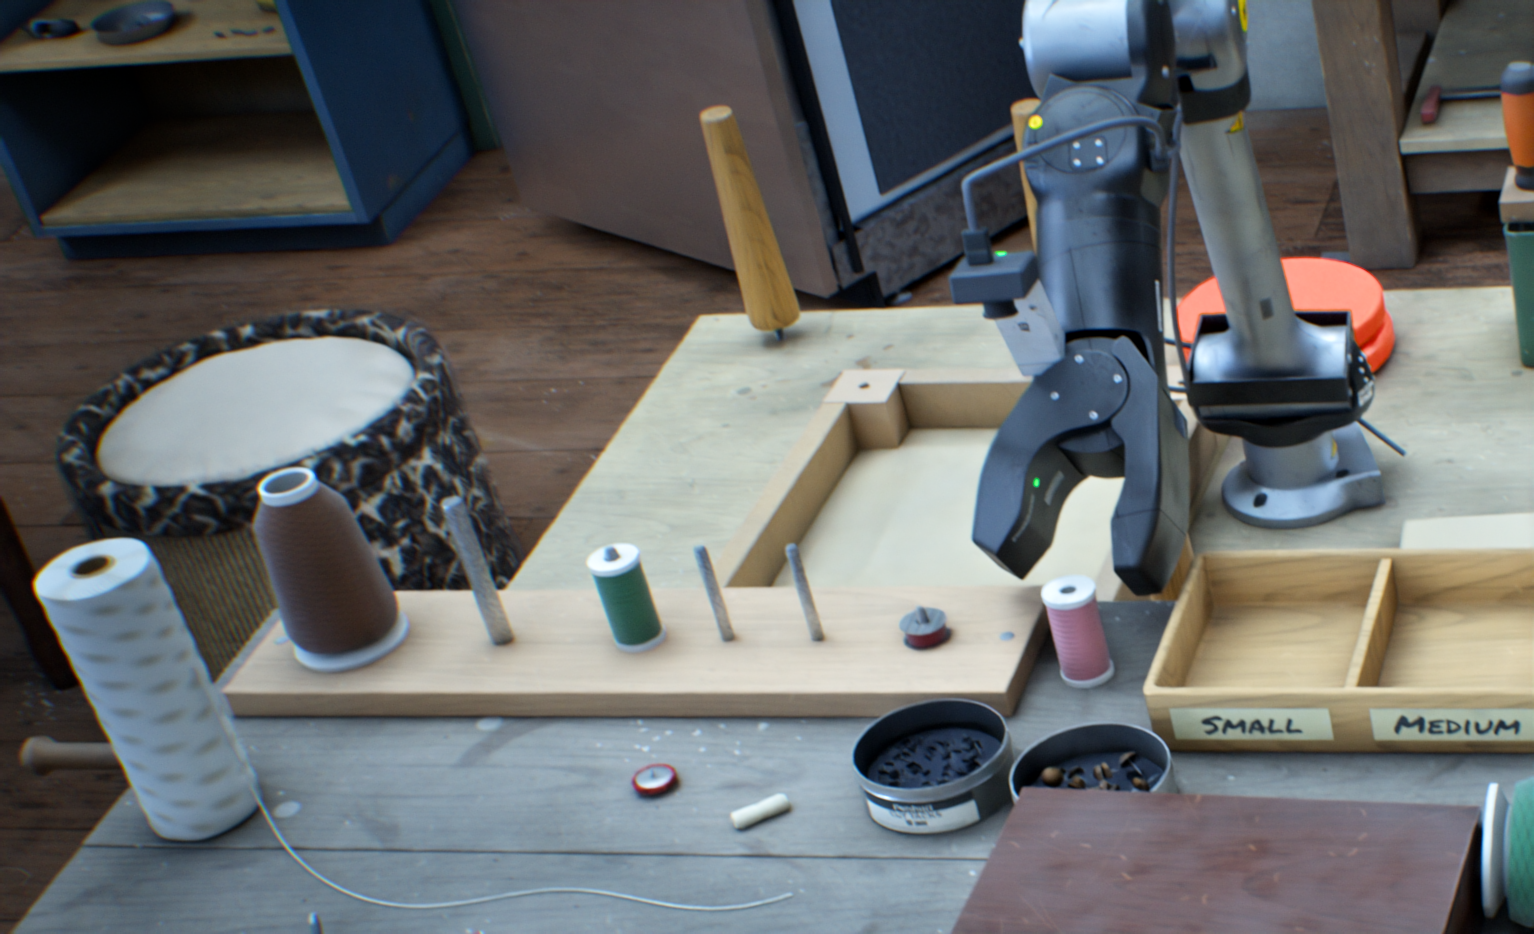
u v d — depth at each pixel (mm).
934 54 3736
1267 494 2076
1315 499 2068
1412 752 1404
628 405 3695
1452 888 1232
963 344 2382
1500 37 3790
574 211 4027
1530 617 1476
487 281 4072
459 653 1580
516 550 3429
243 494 3005
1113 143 1509
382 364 3204
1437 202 3830
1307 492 2070
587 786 1487
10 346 4132
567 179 3991
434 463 3140
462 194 4342
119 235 4313
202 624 3118
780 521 2100
